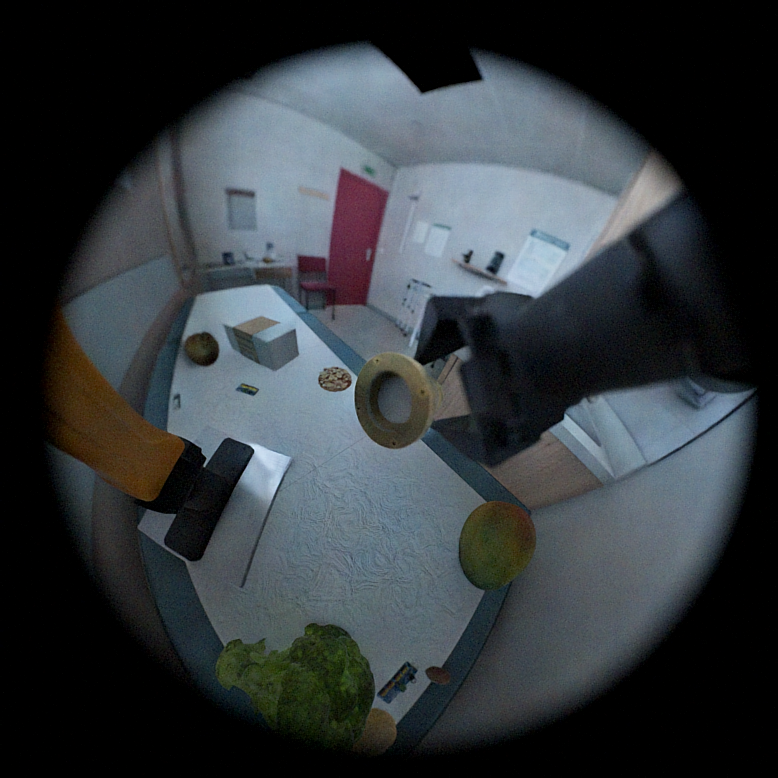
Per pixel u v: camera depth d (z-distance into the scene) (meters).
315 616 0.120
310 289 1.703
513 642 0.114
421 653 0.108
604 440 0.271
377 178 1.379
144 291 0.219
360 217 1.764
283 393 0.353
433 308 0.089
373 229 2.033
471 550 0.178
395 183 1.508
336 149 0.866
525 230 1.038
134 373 0.187
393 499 0.271
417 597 0.167
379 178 1.391
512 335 0.067
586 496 0.239
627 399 0.260
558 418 0.098
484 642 0.122
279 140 0.537
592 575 0.117
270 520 0.187
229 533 0.145
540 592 0.164
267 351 0.339
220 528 0.143
